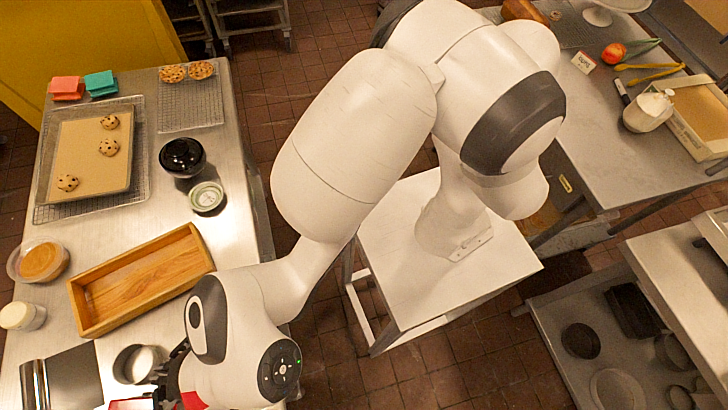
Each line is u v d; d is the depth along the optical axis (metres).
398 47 0.308
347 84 0.263
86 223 0.910
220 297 0.401
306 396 1.545
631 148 1.124
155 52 1.606
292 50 2.581
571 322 1.505
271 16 2.753
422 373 1.611
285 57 2.543
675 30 2.846
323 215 0.302
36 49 1.371
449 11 0.304
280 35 2.653
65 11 1.318
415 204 0.969
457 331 1.708
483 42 0.285
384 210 0.955
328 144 0.272
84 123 1.029
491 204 0.598
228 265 0.878
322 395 1.549
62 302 0.816
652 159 1.108
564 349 1.452
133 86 1.139
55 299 0.819
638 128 1.117
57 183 0.898
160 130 1.062
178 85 1.151
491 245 0.923
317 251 0.444
